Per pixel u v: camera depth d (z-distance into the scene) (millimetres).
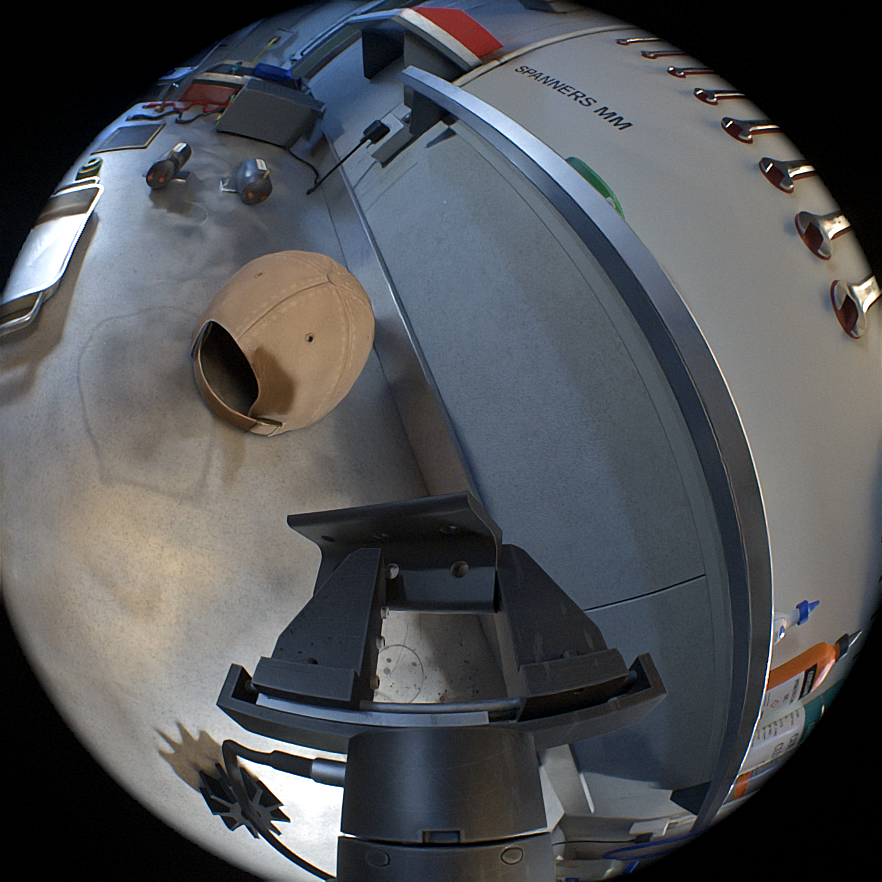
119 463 170
